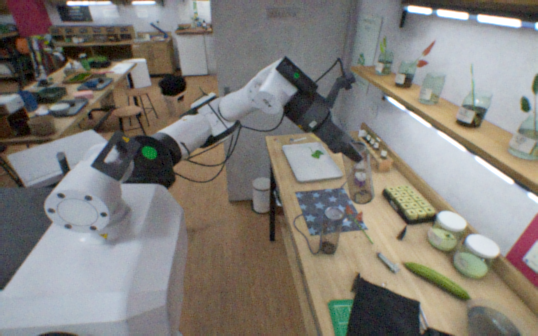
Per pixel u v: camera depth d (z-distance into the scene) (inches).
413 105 41.01
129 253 14.51
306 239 40.94
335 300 33.13
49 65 229.48
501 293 33.96
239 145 89.81
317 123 24.36
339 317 31.45
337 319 31.26
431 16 45.26
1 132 79.04
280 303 69.92
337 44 77.49
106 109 162.57
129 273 13.58
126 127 155.40
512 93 33.27
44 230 15.31
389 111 59.20
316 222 43.97
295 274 66.84
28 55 231.69
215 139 31.19
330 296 33.66
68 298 12.37
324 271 36.58
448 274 36.18
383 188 51.33
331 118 24.92
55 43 214.32
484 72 36.68
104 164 12.91
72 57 238.19
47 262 13.68
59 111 92.60
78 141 70.46
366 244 40.35
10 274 12.99
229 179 96.50
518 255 34.01
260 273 77.15
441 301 33.11
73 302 12.35
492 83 35.69
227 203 101.68
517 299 33.31
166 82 160.11
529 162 27.93
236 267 78.79
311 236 41.63
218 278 75.86
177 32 217.60
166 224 17.64
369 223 43.87
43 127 79.58
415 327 30.50
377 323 30.74
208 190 108.07
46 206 11.96
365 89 68.34
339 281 35.35
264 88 22.77
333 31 75.42
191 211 98.14
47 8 217.94
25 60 228.56
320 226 43.25
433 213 43.50
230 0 67.47
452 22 41.20
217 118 30.36
